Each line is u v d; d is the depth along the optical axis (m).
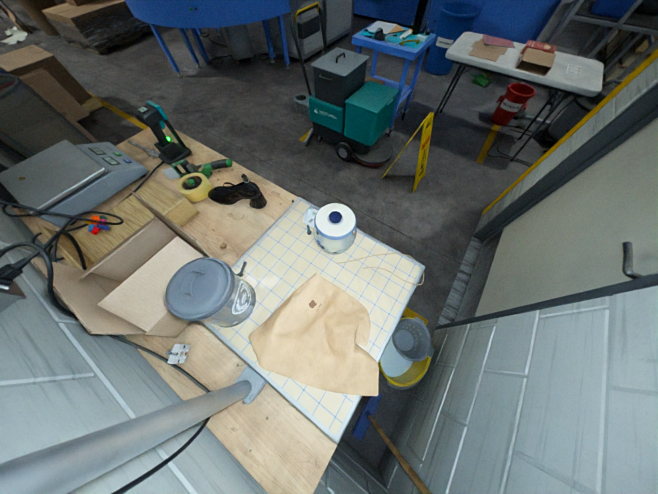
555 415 0.490
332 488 0.659
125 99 2.827
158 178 0.884
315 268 0.569
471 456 0.634
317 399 0.431
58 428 0.313
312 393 0.436
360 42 1.837
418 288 1.565
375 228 1.820
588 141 0.973
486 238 1.696
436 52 2.904
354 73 1.700
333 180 2.093
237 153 2.290
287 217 0.650
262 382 0.483
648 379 0.382
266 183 0.867
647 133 0.806
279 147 2.335
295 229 0.629
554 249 0.934
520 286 1.010
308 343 0.478
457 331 1.133
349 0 3.364
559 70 1.665
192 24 2.432
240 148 2.330
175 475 0.375
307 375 0.447
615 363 0.440
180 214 0.730
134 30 3.700
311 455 0.470
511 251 1.261
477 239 1.760
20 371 0.346
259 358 0.443
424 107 2.707
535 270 0.974
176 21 2.426
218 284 0.380
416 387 1.211
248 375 0.490
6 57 2.229
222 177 0.885
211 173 0.894
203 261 0.402
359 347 0.449
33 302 0.500
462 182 2.076
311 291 0.477
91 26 3.340
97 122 2.579
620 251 0.657
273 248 0.598
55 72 2.314
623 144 0.892
